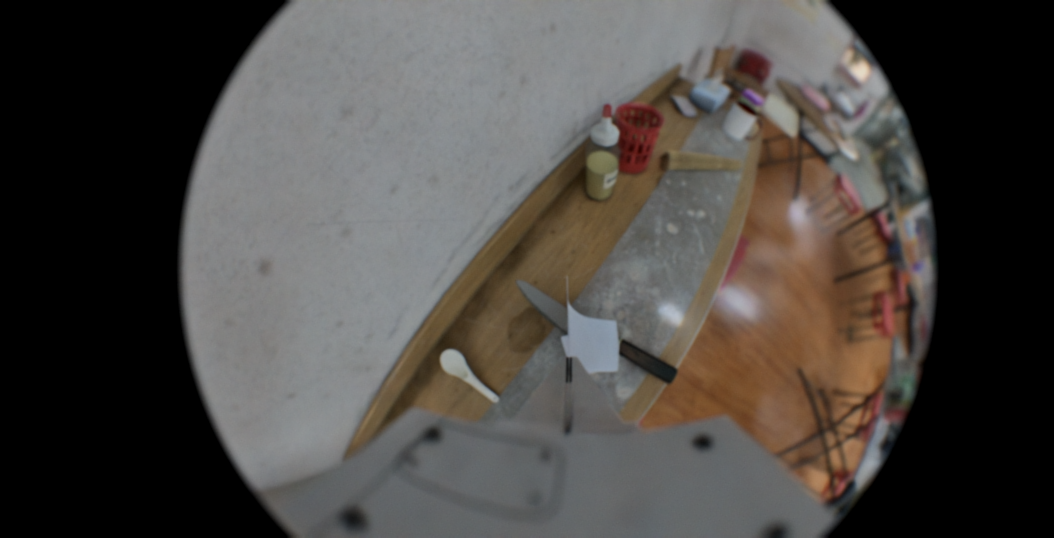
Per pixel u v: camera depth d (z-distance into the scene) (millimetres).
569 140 360
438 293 315
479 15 103
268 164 51
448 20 91
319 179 96
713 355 939
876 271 753
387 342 261
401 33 75
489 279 387
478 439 53
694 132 458
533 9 127
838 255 937
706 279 342
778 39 691
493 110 198
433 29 89
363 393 250
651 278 354
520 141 267
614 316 342
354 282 171
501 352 344
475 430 57
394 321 256
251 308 65
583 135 387
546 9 135
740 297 1010
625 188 418
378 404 278
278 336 97
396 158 147
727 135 449
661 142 453
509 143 253
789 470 496
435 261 271
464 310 374
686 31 386
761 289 1001
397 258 211
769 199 1177
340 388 198
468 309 374
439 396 327
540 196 375
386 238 185
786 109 551
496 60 154
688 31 395
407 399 328
